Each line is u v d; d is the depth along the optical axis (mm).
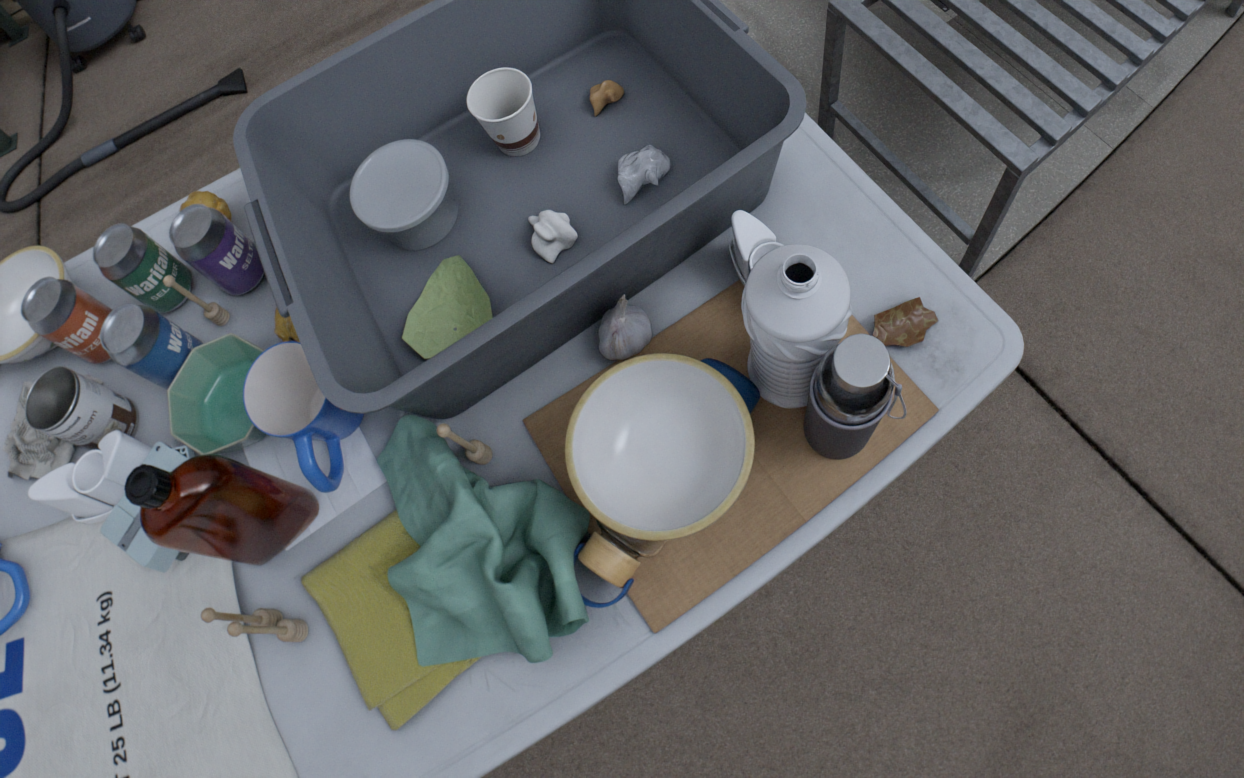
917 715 922
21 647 429
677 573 551
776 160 765
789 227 808
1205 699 888
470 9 845
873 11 2056
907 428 644
